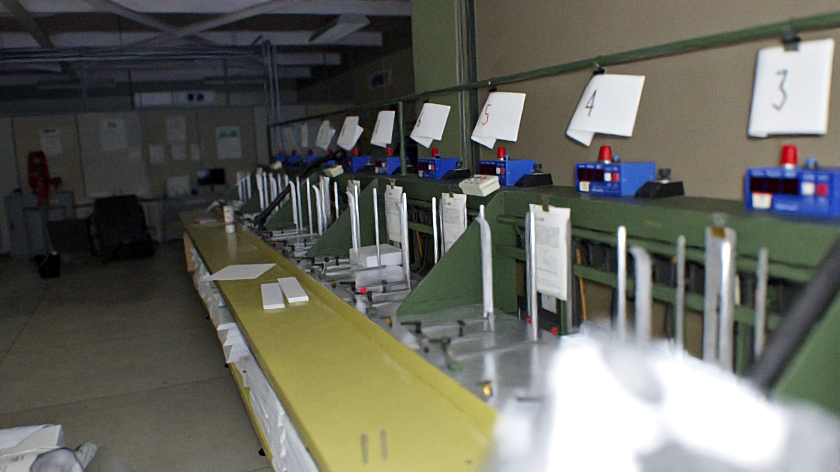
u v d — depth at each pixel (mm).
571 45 3454
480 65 4383
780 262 1312
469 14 4365
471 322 2011
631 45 3036
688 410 336
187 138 10520
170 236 10599
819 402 1033
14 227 9329
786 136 2341
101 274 7744
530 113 3890
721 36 1483
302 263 3146
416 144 8555
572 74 3475
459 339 1842
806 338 1179
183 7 6783
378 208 3400
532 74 2219
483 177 2282
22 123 9569
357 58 11199
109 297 6472
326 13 7315
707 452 326
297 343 2087
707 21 2612
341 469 1265
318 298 2679
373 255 2954
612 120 1852
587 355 329
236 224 5022
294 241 3870
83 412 3583
